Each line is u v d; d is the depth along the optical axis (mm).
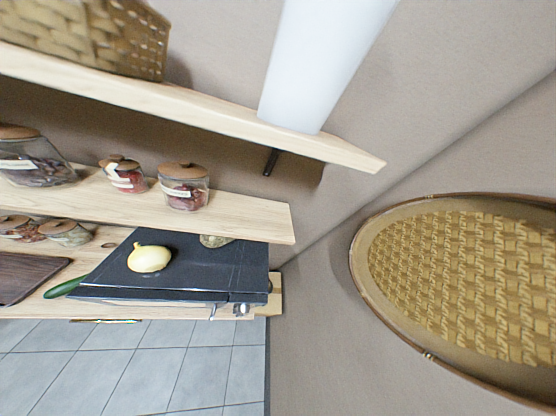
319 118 218
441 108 330
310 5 138
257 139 186
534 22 235
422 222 389
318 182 505
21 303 452
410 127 362
